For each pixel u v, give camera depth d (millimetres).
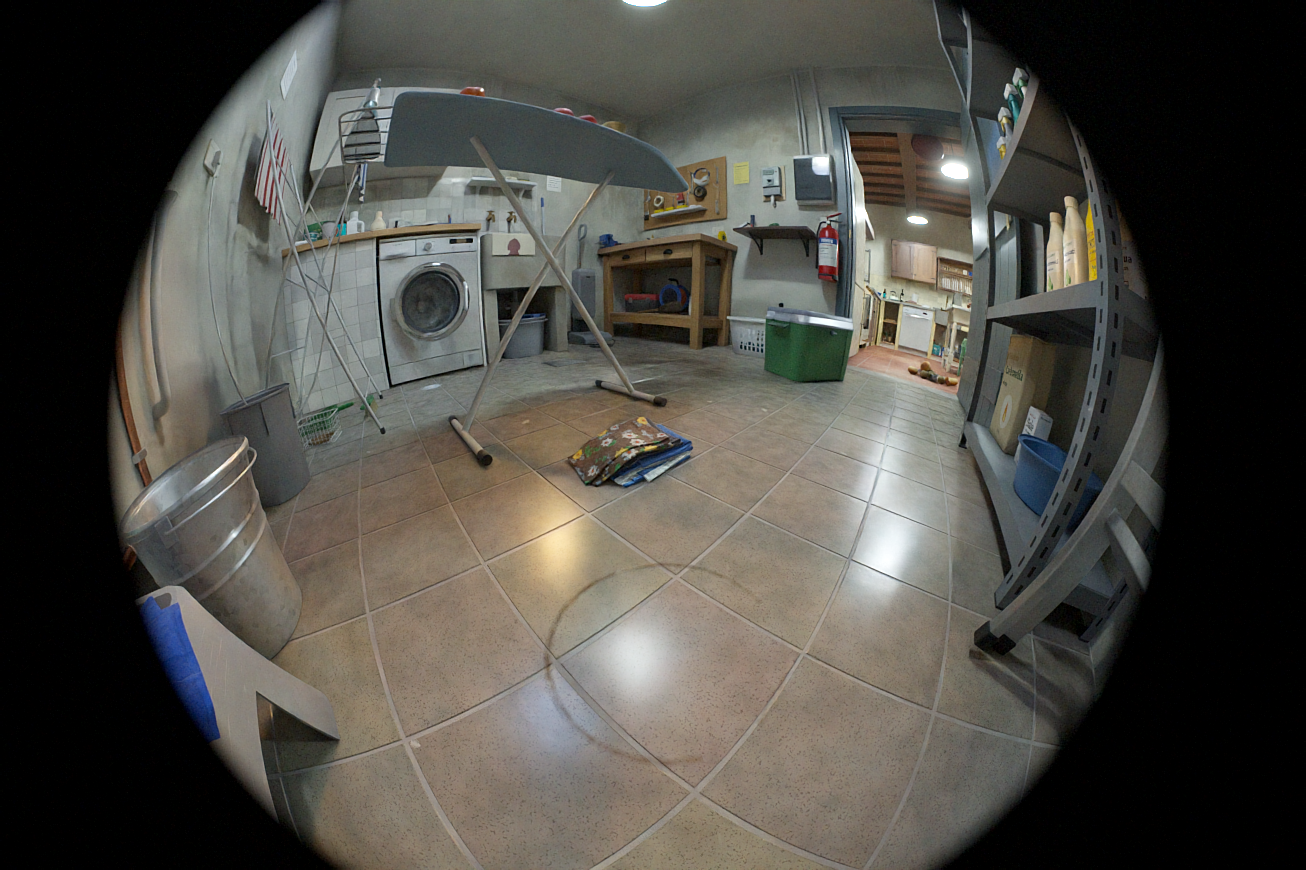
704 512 562
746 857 82
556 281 2022
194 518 87
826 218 1723
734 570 428
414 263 1334
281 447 449
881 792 100
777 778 155
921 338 4046
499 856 75
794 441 844
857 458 740
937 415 1112
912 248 3762
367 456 715
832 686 237
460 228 1417
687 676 279
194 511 88
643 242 2350
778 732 202
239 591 133
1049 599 117
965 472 625
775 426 948
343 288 1083
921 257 3697
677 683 271
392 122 330
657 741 209
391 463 689
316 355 1074
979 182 681
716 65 1404
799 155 1602
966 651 202
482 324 1755
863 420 1015
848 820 87
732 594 387
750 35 954
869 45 621
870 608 325
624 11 823
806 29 724
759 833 104
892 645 261
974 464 662
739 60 1285
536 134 576
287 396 474
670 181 981
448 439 838
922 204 3263
